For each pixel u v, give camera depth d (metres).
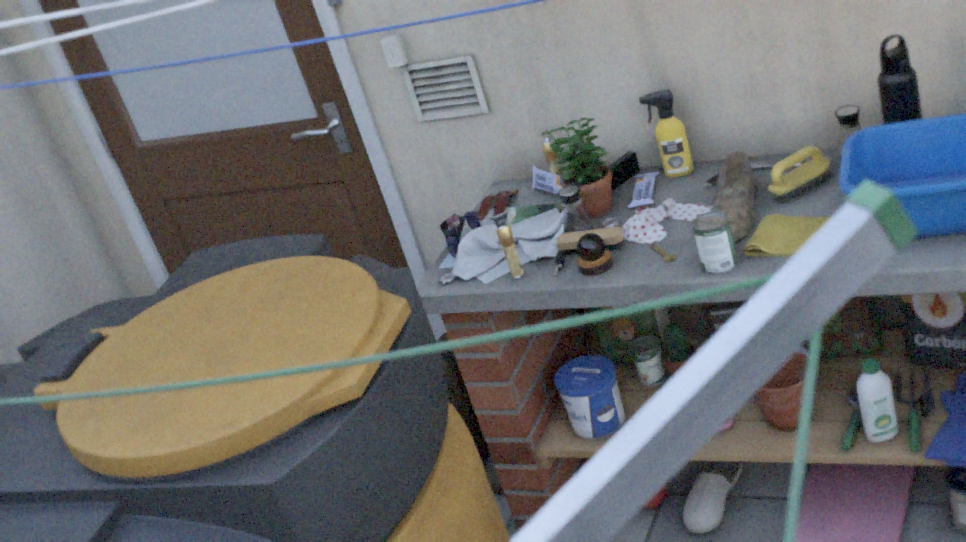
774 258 2.368
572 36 2.804
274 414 1.526
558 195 2.637
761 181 2.669
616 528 0.512
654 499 3.015
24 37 3.465
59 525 1.572
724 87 2.730
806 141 2.726
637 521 3.013
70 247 3.690
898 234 0.514
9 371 2.040
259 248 2.184
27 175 3.555
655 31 2.719
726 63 2.697
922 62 2.530
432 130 3.101
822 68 2.619
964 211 2.207
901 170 2.454
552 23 2.806
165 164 3.532
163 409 1.610
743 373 0.509
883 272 2.215
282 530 1.508
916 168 2.442
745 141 2.783
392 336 1.658
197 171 3.498
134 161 3.573
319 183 3.352
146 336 1.826
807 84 2.652
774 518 2.880
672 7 2.673
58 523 1.577
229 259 2.180
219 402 1.581
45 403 1.787
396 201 3.256
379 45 3.020
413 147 3.153
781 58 2.642
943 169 2.424
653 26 2.714
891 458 2.510
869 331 2.791
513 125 2.999
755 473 3.038
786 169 2.529
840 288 0.514
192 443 1.512
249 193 3.484
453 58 2.946
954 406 2.561
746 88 2.711
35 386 1.899
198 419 1.559
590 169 2.675
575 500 0.505
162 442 1.535
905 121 2.427
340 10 3.007
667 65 2.753
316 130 3.171
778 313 0.505
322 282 1.808
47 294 3.599
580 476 0.513
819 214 2.466
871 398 2.500
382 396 1.609
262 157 3.374
